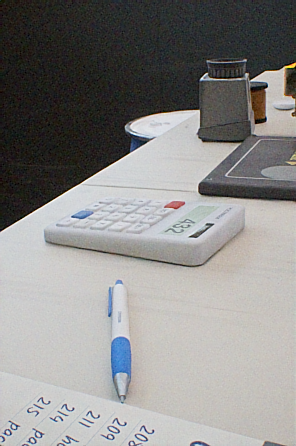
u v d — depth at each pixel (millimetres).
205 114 867
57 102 2835
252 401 320
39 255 515
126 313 397
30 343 384
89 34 2679
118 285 431
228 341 376
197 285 449
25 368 358
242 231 546
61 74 2784
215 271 470
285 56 2434
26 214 3090
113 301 412
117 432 289
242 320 399
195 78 2583
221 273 467
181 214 540
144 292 442
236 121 861
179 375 345
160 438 284
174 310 415
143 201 579
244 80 844
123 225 518
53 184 2981
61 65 2770
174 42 2565
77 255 511
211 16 2481
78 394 318
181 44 2558
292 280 450
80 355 368
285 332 383
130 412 302
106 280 464
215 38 2504
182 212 545
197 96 2605
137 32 2604
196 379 340
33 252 522
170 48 2579
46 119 2882
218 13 2468
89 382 342
